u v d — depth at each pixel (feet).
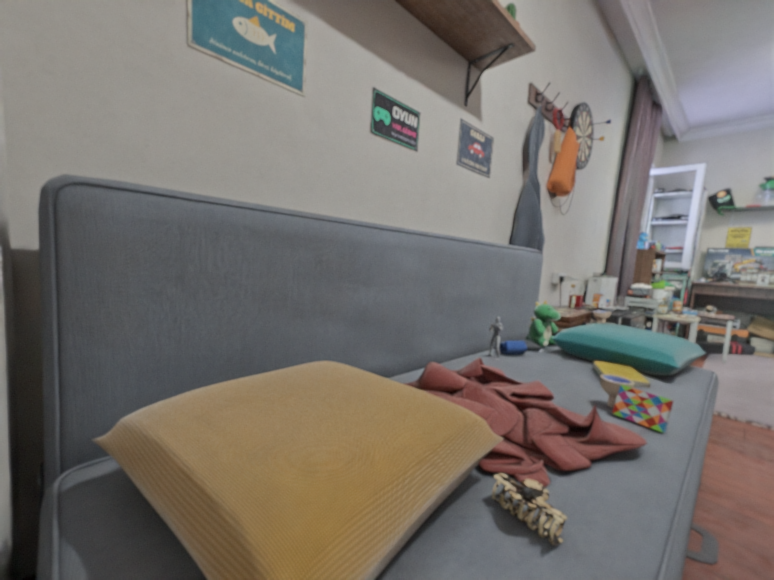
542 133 6.481
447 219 5.016
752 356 11.601
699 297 14.378
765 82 10.828
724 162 13.916
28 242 2.115
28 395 2.195
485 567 1.264
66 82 2.149
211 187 2.776
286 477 1.058
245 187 2.961
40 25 2.052
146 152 2.459
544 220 7.426
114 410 1.914
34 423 2.230
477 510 1.541
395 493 1.140
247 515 0.955
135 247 1.889
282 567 0.839
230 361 2.307
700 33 8.832
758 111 12.658
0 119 1.828
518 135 6.183
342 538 0.937
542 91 6.623
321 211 3.515
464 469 1.474
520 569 1.268
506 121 5.837
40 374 2.220
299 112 3.224
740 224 13.627
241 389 1.650
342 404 1.540
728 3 7.856
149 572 1.169
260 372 2.465
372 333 3.189
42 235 1.694
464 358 3.988
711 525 3.526
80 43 2.173
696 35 8.909
